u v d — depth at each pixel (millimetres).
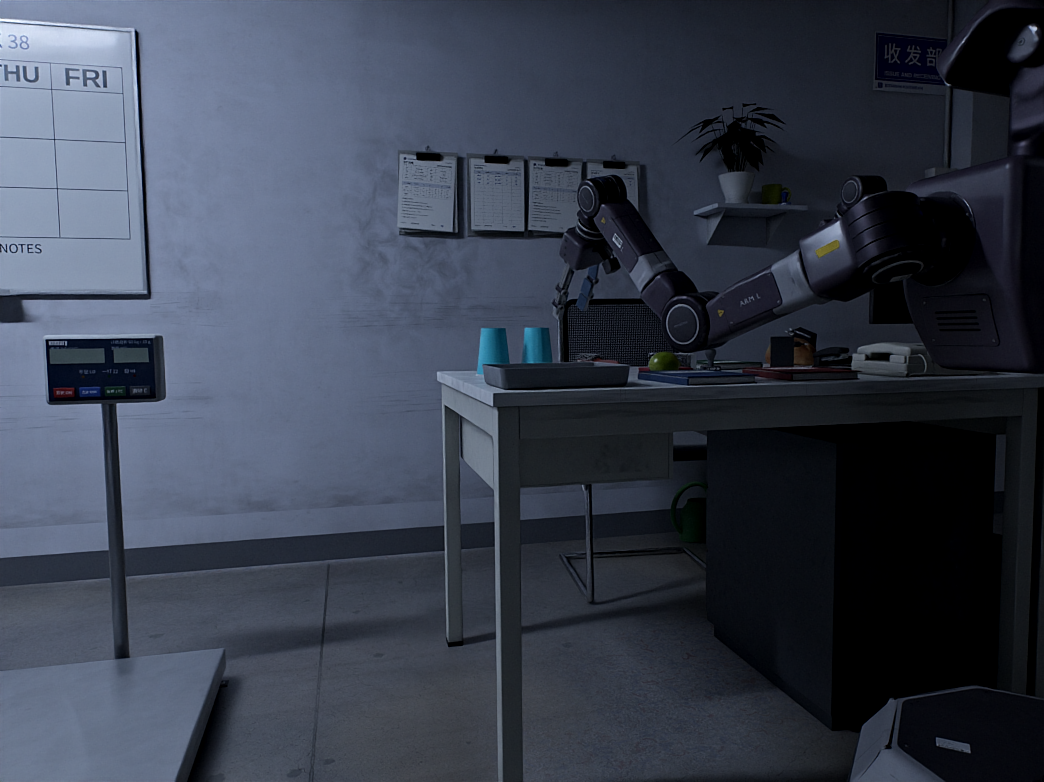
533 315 2933
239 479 2712
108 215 2537
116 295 2573
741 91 3079
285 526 2762
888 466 1560
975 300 955
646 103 2984
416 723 1622
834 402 1453
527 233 2904
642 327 2797
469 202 2833
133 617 2253
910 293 1059
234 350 2677
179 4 2558
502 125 2852
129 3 2521
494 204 2837
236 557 2722
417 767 1457
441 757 1491
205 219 2624
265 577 2610
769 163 3132
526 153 2882
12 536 2548
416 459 2861
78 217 2516
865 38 3200
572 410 1325
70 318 2544
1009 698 1184
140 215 2558
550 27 2870
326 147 2704
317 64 2678
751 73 3084
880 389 1464
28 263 2490
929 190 1014
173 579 2600
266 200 2668
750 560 1847
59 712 1529
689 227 3065
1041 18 1001
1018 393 1557
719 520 1994
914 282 1048
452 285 2848
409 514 2870
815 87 3159
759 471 1796
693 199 3061
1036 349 912
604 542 2995
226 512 2709
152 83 2555
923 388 1488
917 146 3299
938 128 3318
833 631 1542
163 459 2645
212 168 2618
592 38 2913
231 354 2676
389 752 1510
